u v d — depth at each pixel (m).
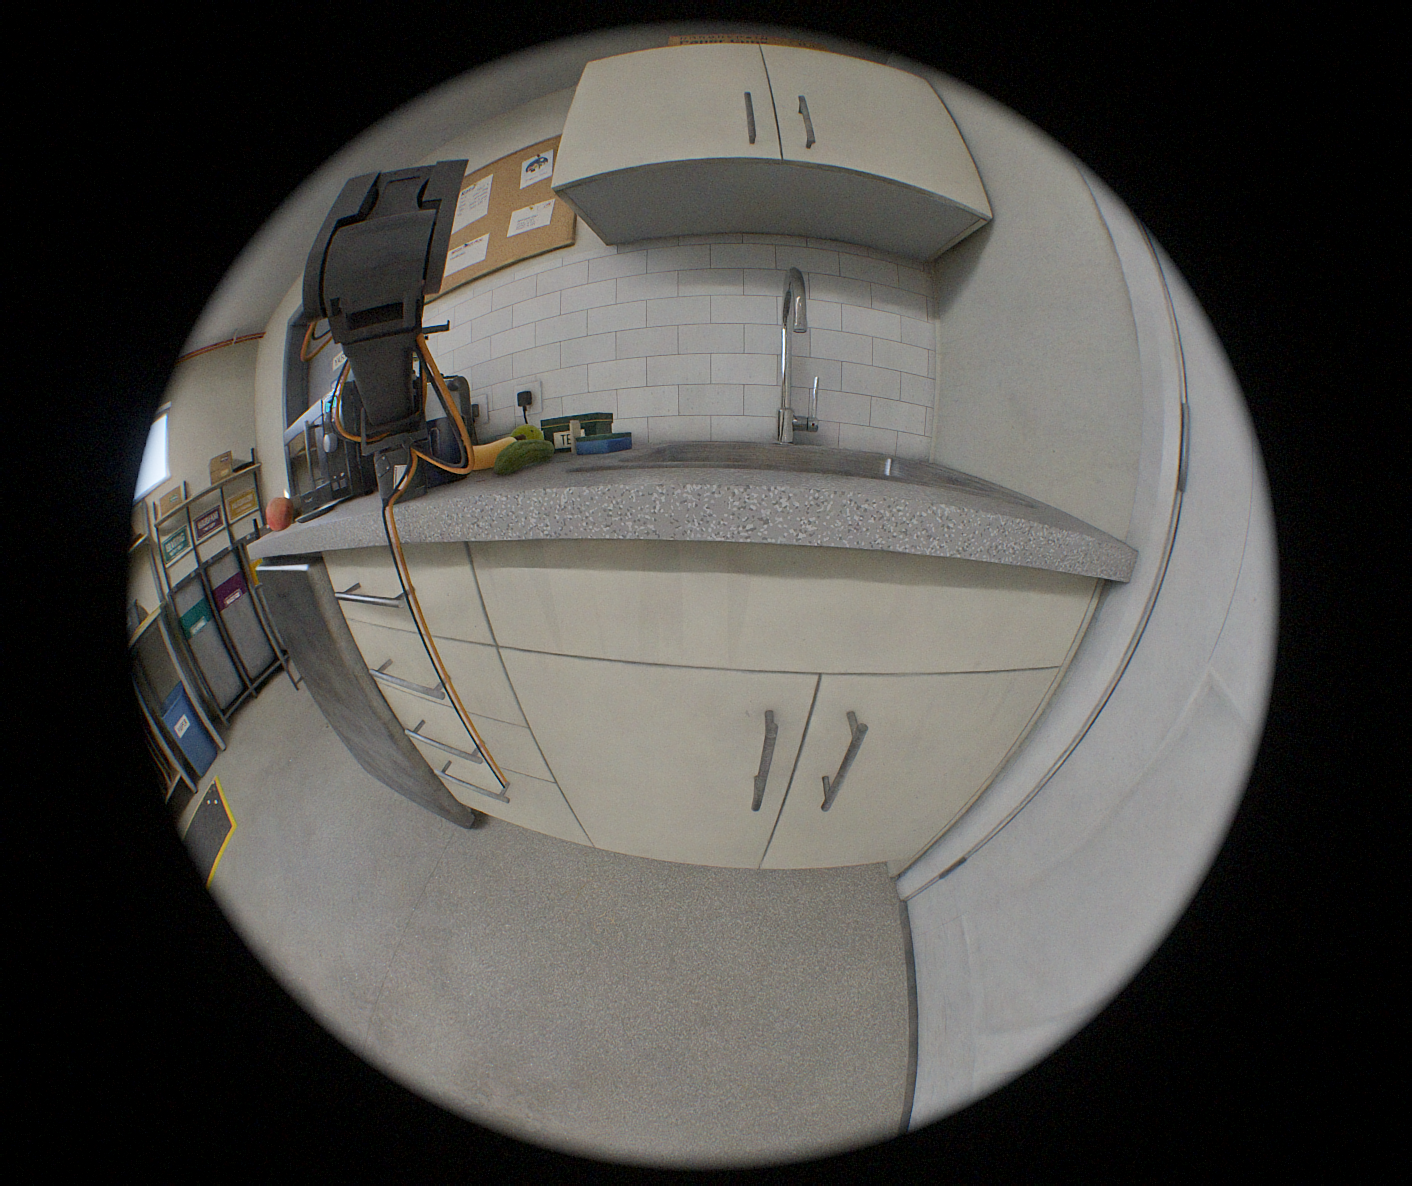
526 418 0.756
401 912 0.412
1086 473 0.259
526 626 0.349
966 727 0.354
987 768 0.395
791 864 0.576
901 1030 0.227
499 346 0.680
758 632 0.319
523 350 0.687
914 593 0.283
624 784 0.469
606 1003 0.368
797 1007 0.359
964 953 0.273
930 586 0.277
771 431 0.744
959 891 0.389
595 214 0.399
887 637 0.306
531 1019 0.282
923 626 0.296
